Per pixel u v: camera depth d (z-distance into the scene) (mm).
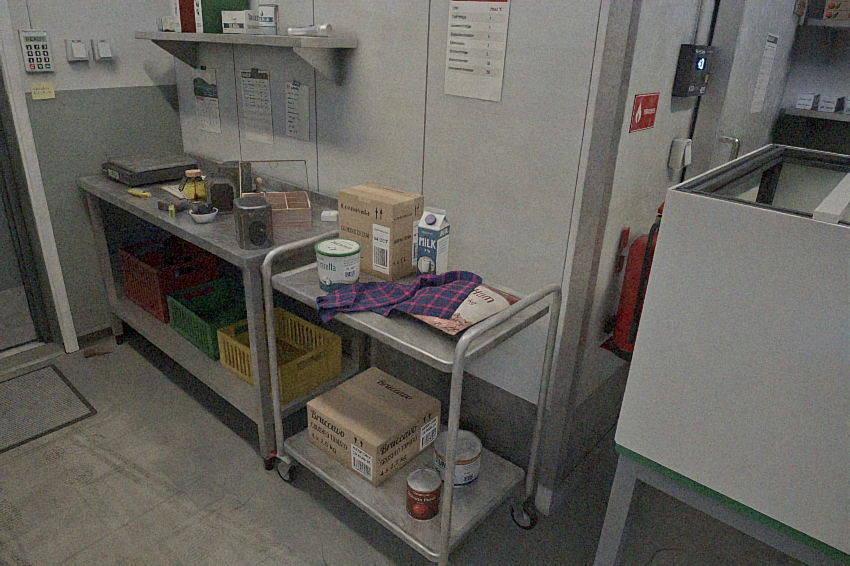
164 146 2883
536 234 1679
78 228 2677
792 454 1003
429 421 1922
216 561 1733
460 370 1285
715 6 1782
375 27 1867
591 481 2128
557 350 1744
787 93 3056
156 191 2383
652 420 1177
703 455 1120
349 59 1985
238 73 2443
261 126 2431
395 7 1790
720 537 1893
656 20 1462
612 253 1692
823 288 903
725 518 1140
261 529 1858
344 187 2187
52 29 2359
